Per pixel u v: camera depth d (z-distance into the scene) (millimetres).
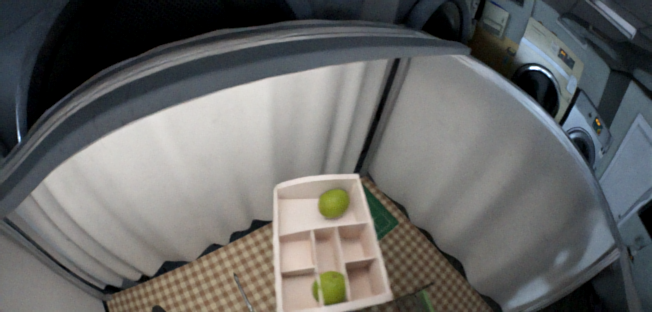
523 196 370
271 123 406
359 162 1187
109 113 84
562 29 1089
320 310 262
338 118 567
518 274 386
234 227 592
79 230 222
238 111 355
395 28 382
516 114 337
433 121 533
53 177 138
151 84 105
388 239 657
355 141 683
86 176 205
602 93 747
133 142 251
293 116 460
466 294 519
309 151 569
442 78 459
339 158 679
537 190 332
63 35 93
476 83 391
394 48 209
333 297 282
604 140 620
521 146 340
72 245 214
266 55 142
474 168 470
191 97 119
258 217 643
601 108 803
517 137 347
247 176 489
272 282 524
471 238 536
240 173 474
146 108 102
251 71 135
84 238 237
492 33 1784
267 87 345
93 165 205
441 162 549
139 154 269
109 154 219
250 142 410
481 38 2027
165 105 110
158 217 354
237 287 497
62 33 88
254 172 477
